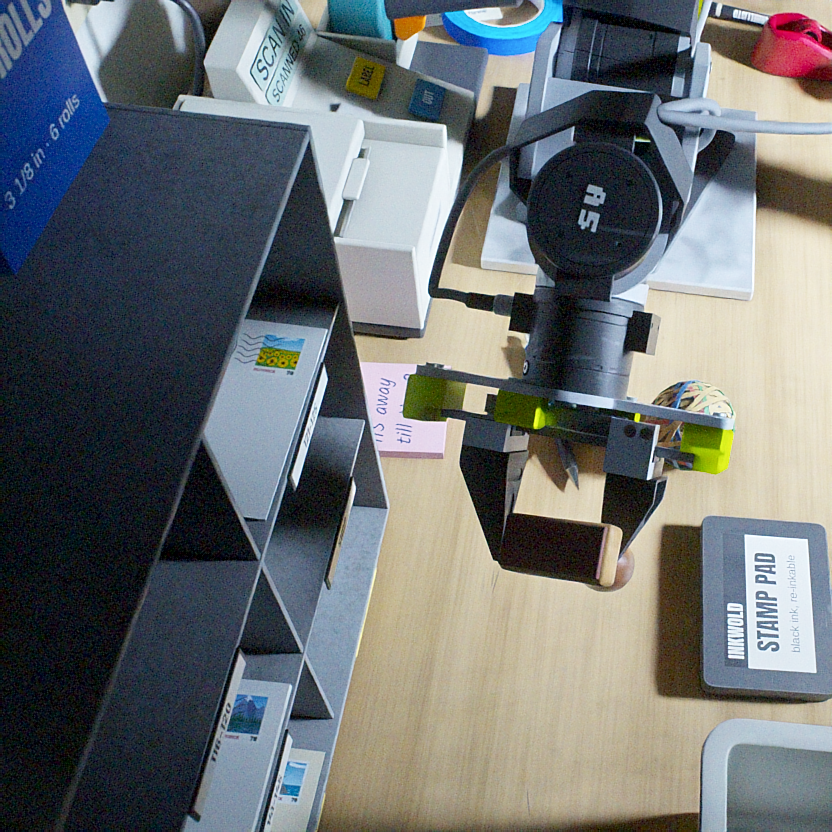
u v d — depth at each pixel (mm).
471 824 608
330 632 645
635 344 513
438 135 786
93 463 334
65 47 381
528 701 651
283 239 482
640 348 513
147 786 384
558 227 438
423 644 666
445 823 607
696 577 707
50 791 278
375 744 629
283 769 502
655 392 790
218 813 476
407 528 710
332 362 561
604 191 437
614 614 687
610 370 512
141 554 318
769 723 538
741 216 881
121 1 821
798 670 657
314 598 543
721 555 698
